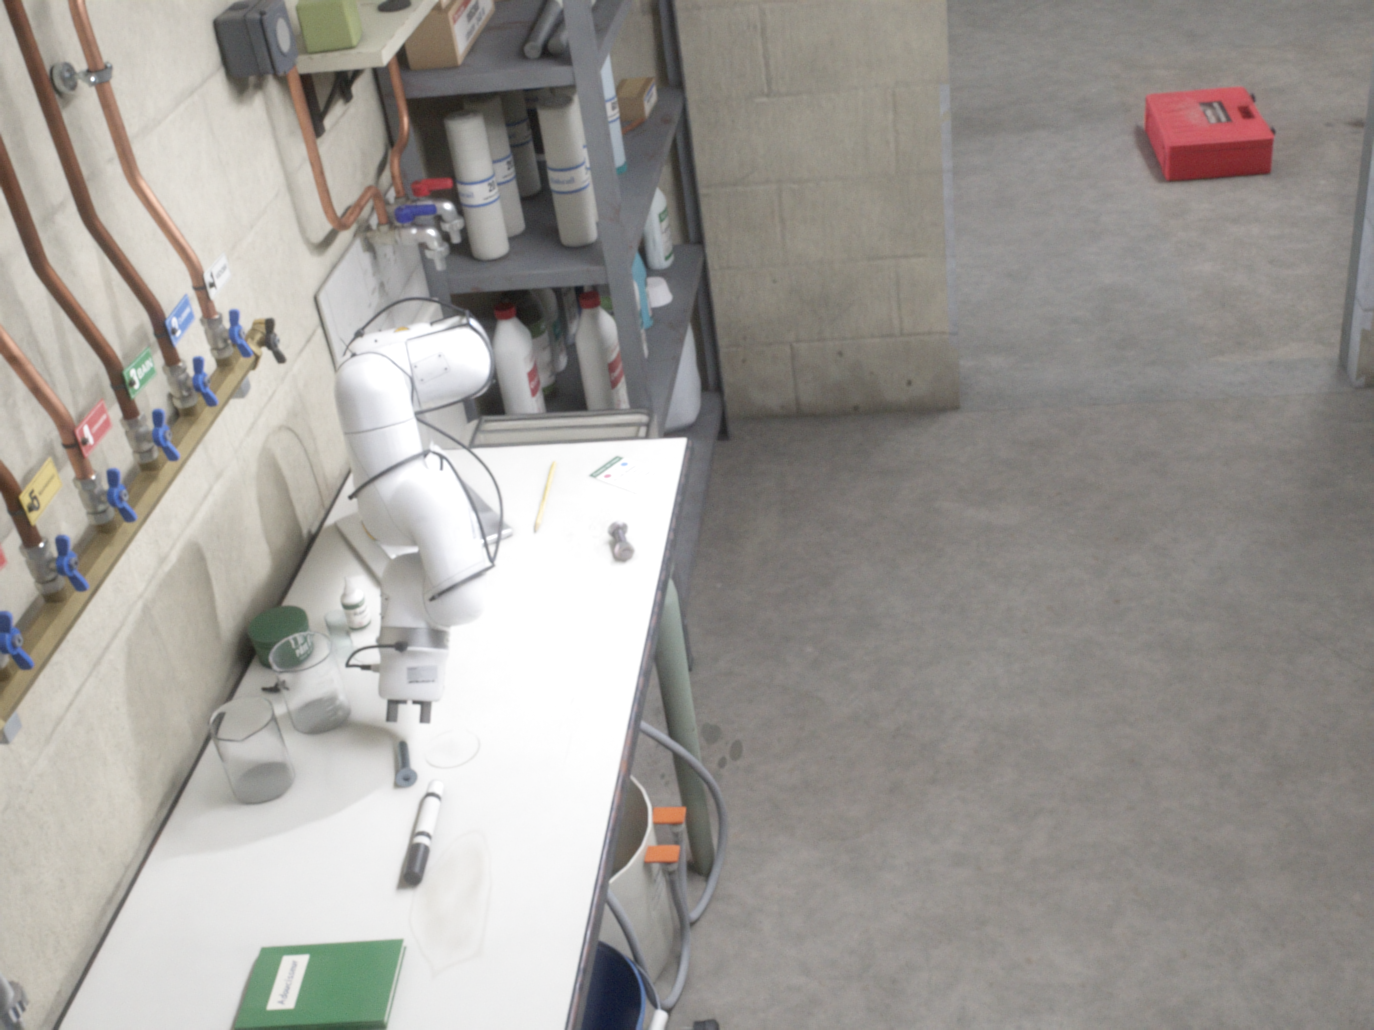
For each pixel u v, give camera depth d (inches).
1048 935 96.27
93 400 63.67
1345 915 94.94
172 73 71.54
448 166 112.24
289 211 84.14
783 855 104.31
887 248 141.10
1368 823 100.77
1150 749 108.59
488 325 120.74
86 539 62.85
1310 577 122.22
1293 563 123.92
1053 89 217.85
